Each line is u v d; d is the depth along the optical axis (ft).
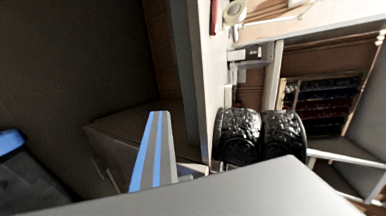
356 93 1.428
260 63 1.062
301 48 1.684
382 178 1.212
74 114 1.686
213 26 0.504
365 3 1.255
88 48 1.803
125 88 2.460
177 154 0.778
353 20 0.960
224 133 0.642
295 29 1.636
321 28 1.075
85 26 1.744
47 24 1.380
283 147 0.506
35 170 1.029
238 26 1.709
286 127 0.523
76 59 1.673
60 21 1.485
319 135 1.728
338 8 1.369
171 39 2.404
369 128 1.378
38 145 1.366
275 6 1.653
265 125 0.593
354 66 1.471
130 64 2.538
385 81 1.230
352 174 1.558
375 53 1.345
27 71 1.264
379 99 1.284
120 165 1.315
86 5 1.733
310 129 1.719
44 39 1.368
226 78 1.144
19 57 1.207
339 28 1.046
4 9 1.099
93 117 1.924
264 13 1.750
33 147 1.329
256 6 1.759
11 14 1.139
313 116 1.612
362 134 1.459
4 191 0.841
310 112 1.646
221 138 0.653
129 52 2.495
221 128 0.661
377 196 1.803
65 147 1.603
